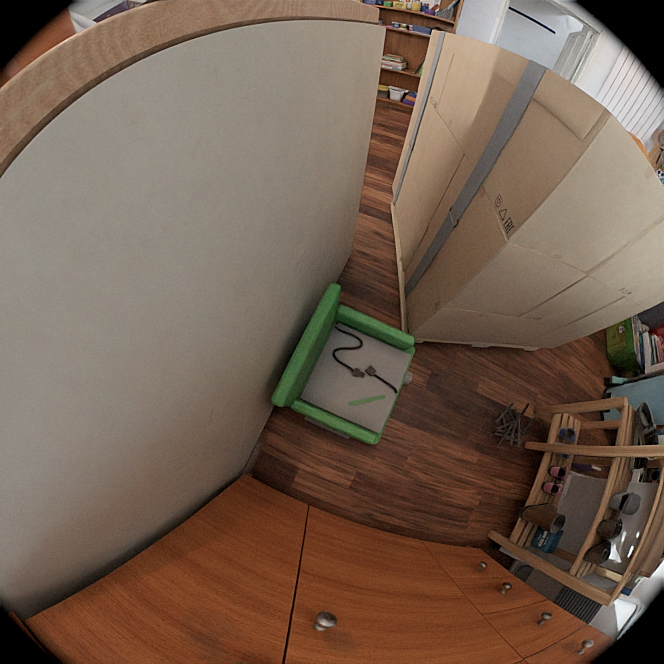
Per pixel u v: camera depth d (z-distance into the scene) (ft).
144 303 0.493
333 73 0.606
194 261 0.613
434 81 1.194
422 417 2.645
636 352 1.923
